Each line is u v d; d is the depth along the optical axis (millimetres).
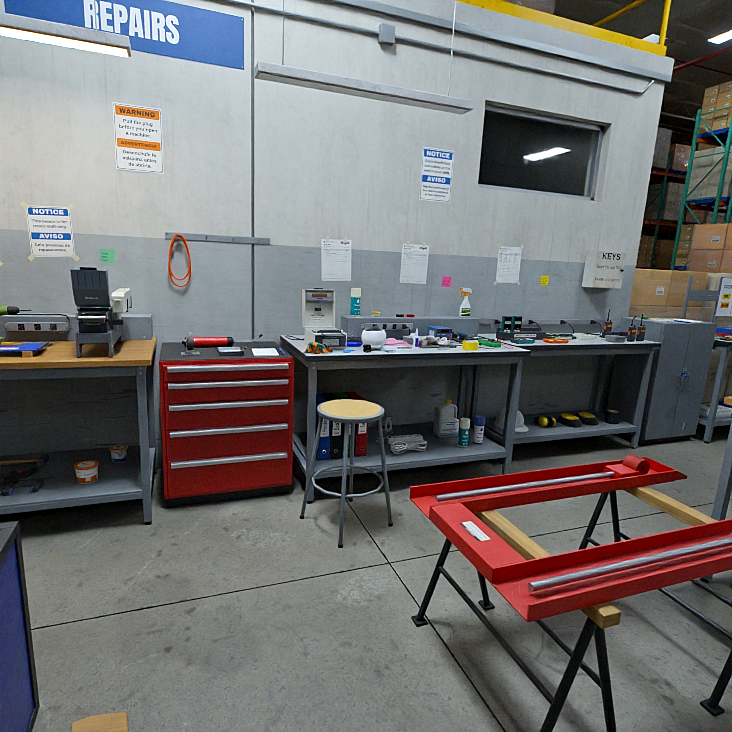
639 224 4247
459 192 3591
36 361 2225
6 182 2649
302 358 2880
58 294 2844
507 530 1649
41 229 2748
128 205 2872
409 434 3568
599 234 4119
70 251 2819
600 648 1344
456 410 3572
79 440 3049
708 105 13736
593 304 4257
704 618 1712
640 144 4069
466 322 3649
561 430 3820
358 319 3345
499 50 3467
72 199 2770
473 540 1486
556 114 3766
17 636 1279
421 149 3421
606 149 3985
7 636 1208
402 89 2650
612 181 4050
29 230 2730
